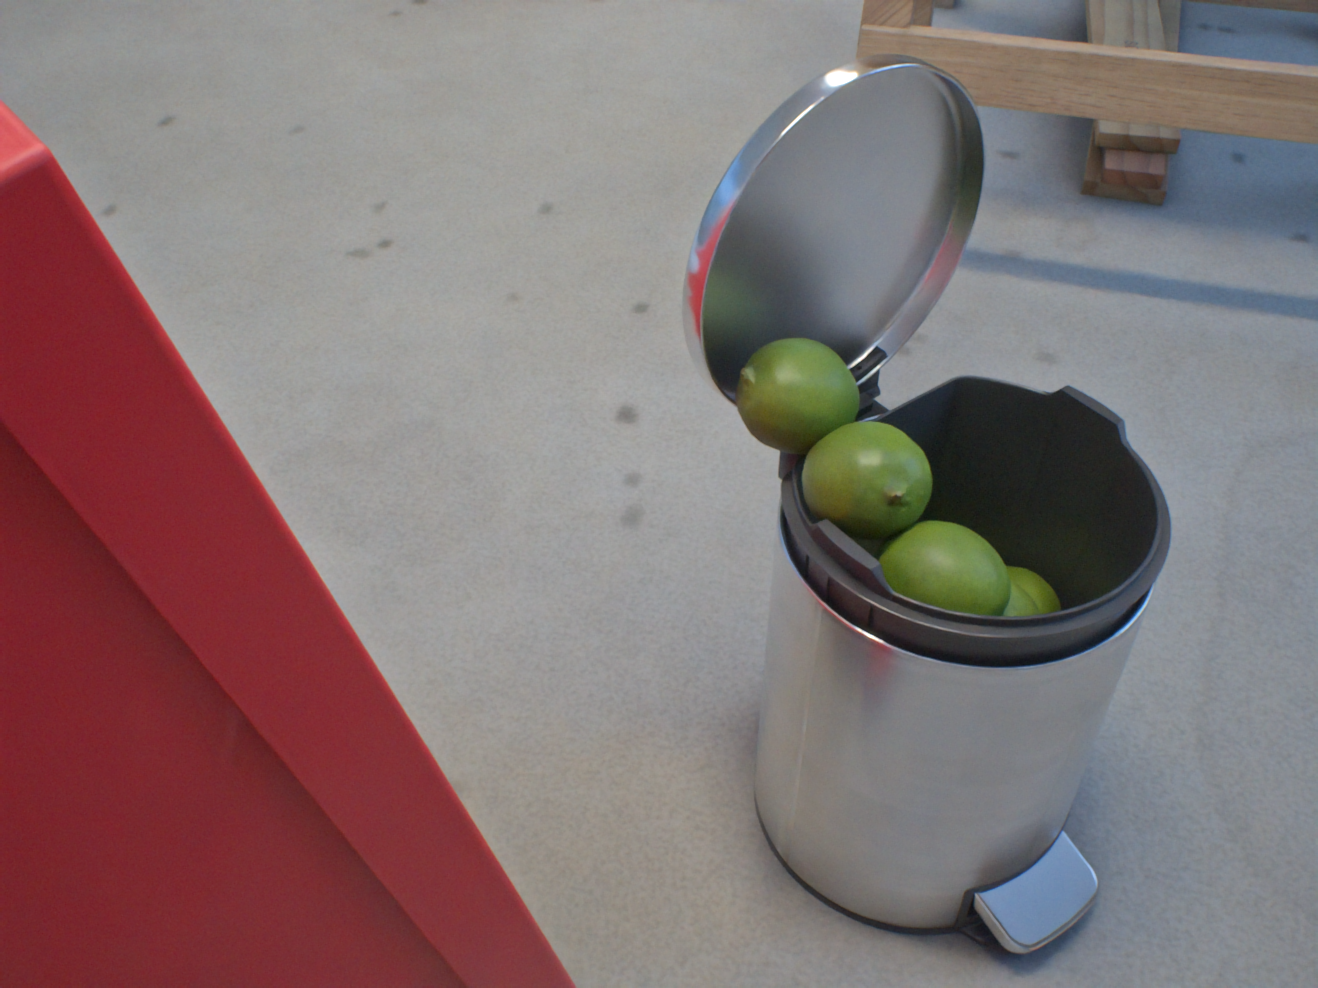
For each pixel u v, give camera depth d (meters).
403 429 1.173
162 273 1.357
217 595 0.308
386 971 0.465
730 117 1.614
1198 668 0.971
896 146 0.697
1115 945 0.810
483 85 1.677
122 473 0.273
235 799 0.362
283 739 0.351
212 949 0.392
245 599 0.315
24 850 0.321
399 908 0.448
